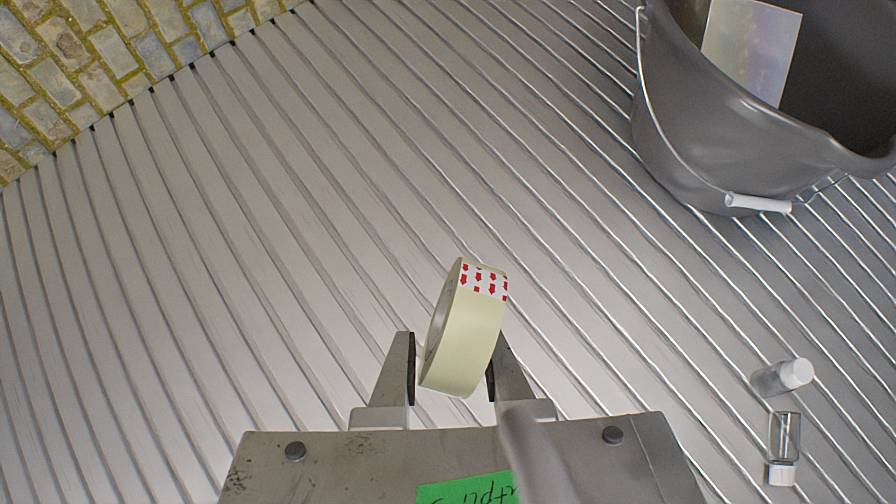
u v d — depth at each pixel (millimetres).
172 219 599
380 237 587
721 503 461
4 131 571
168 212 604
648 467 123
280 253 578
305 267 570
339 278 564
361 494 120
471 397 506
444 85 687
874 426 473
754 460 468
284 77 701
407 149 640
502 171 625
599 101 675
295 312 547
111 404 506
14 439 474
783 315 537
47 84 574
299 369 519
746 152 437
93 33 573
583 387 517
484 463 128
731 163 465
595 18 752
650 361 520
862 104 487
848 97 512
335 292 569
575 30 738
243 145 660
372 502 118
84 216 603
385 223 594
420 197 623
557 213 598
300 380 514
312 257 589
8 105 551
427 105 672
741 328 532
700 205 567
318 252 578
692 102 445
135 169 649
